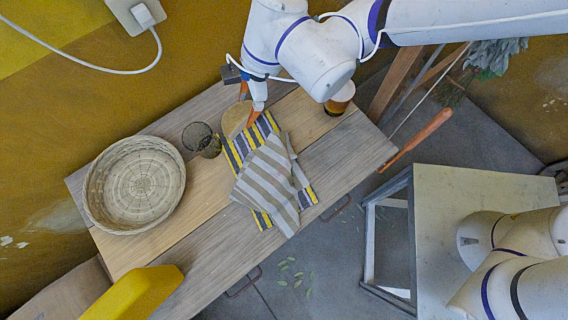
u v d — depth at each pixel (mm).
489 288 447
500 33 312
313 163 729
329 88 457
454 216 784
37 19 440
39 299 863
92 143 715
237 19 701
